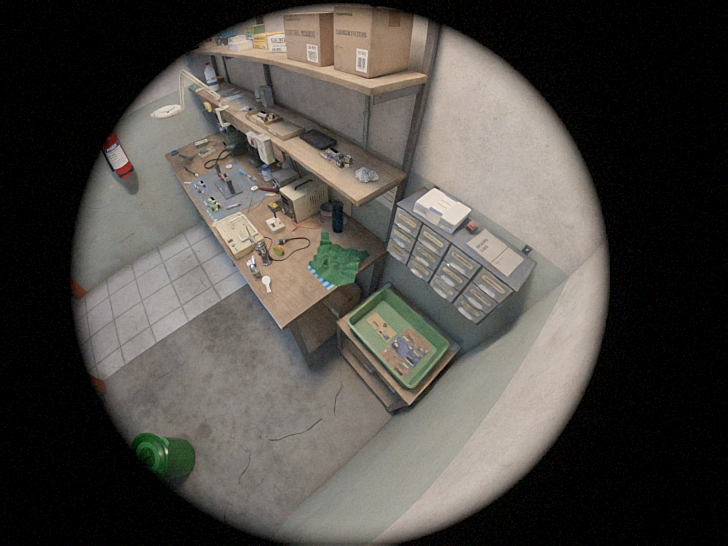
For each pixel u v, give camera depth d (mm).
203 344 1803
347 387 1638
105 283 2121
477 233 722
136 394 1563
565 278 608
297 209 1244
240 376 1675
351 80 532
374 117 847
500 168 607
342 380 1665
